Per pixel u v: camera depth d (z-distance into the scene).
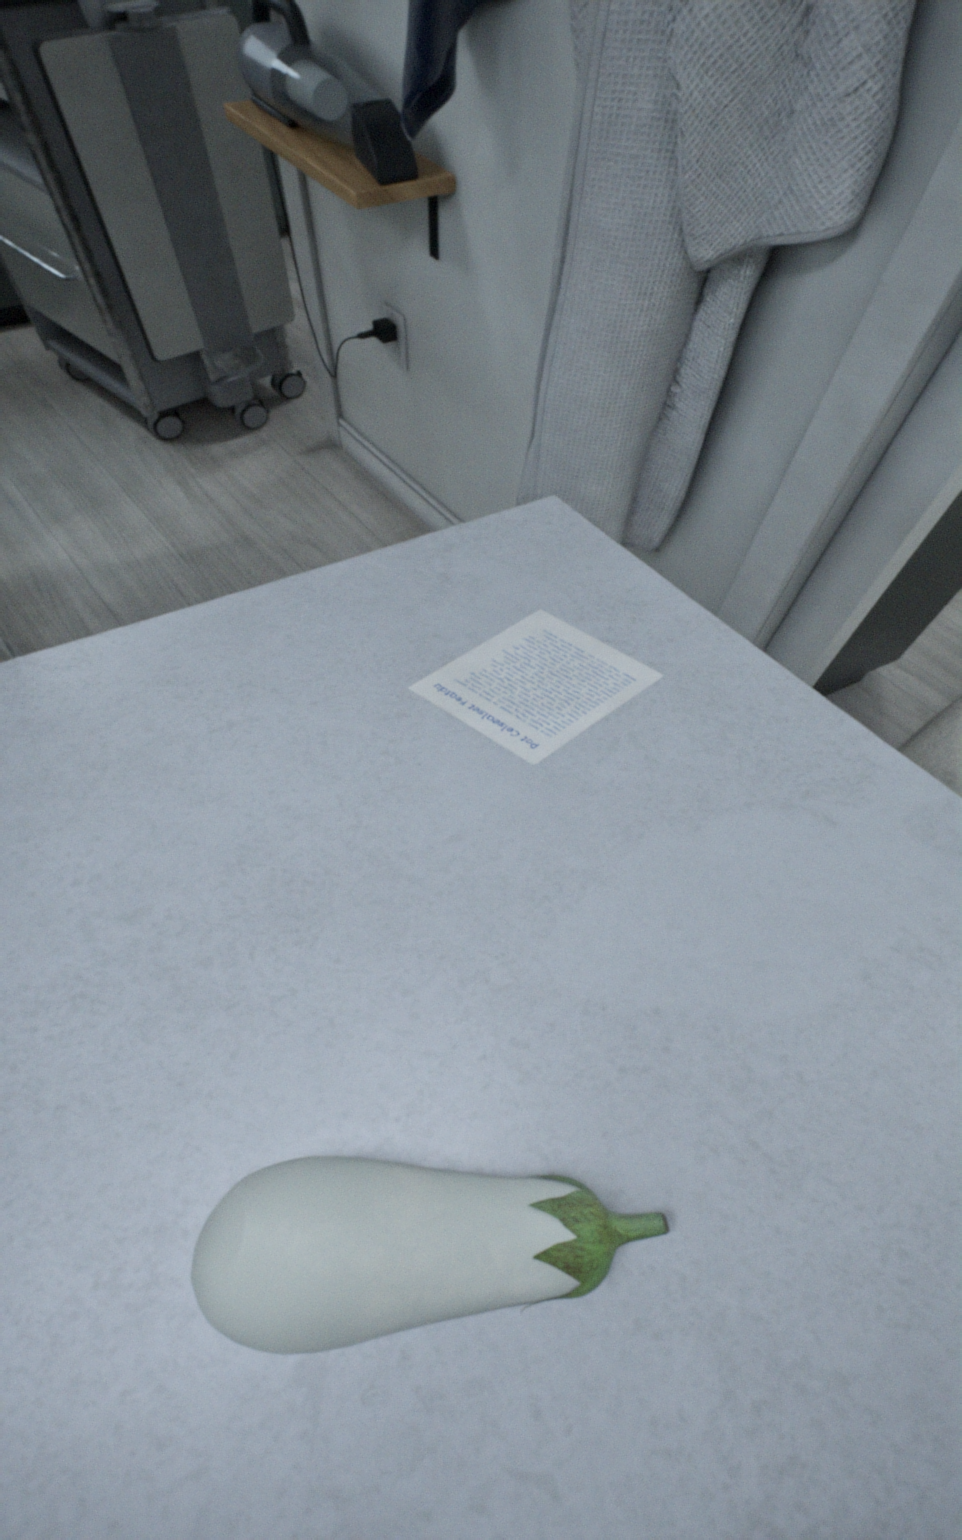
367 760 0.542
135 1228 0.385
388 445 1.921
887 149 0.752
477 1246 0.336
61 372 2.292
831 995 0.456
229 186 1.685
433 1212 0.339
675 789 0.534
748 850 0.509
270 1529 0.330
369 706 0.570
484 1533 0.331
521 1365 0.359
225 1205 0.337
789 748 0.557
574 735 0.558
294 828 0.510
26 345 2.363
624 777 0.539
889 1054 0.439
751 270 0.878
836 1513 0.337
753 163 0.771
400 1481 0.338
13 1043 0.431
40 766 0.533
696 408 1.029
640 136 0.770
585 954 0.466
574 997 0.451
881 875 0.501
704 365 0.979
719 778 0.541
